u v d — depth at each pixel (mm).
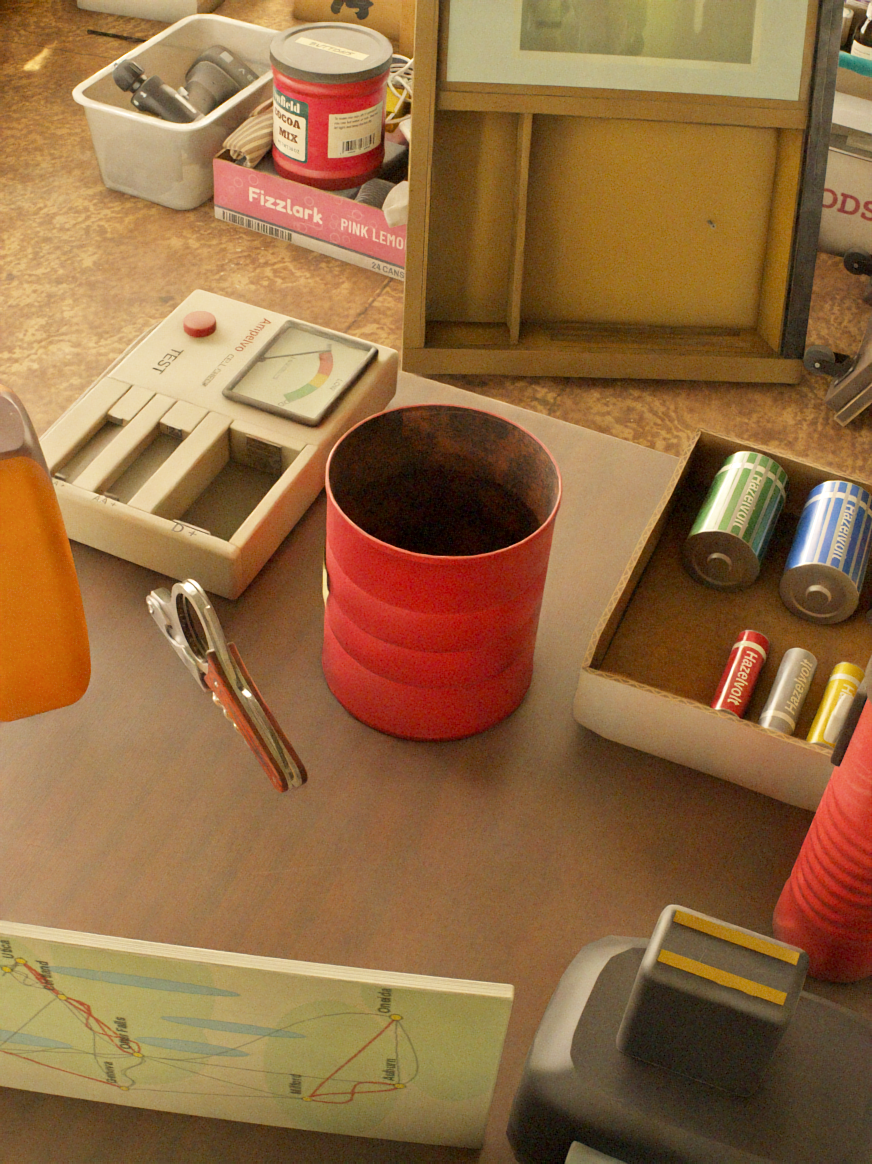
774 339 1987
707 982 408
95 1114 481
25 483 496
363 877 557
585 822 581
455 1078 448
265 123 2126
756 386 1983
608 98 1812
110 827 564
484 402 758
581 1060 442
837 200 2169
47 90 2440
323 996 420
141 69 2164
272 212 2126
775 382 1966
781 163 1944
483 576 545
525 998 525
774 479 679
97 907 539
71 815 566
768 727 598
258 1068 455
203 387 704
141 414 688
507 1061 507
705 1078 435
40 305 2006
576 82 1805
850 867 492
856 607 669
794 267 1906
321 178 2077
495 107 1807
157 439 687
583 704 602
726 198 1985
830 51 1788
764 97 1827
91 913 537
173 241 2133
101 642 629
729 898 560
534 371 1936
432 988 414
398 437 600
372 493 613
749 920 554
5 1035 458
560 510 706
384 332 2008
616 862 569
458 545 642
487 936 542
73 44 2567
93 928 532
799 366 1959
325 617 610
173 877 551
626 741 606
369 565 550
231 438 690
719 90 1820
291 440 682
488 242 1988
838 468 1876
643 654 640
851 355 2051
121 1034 449
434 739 603
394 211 2015
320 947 534
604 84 1808
